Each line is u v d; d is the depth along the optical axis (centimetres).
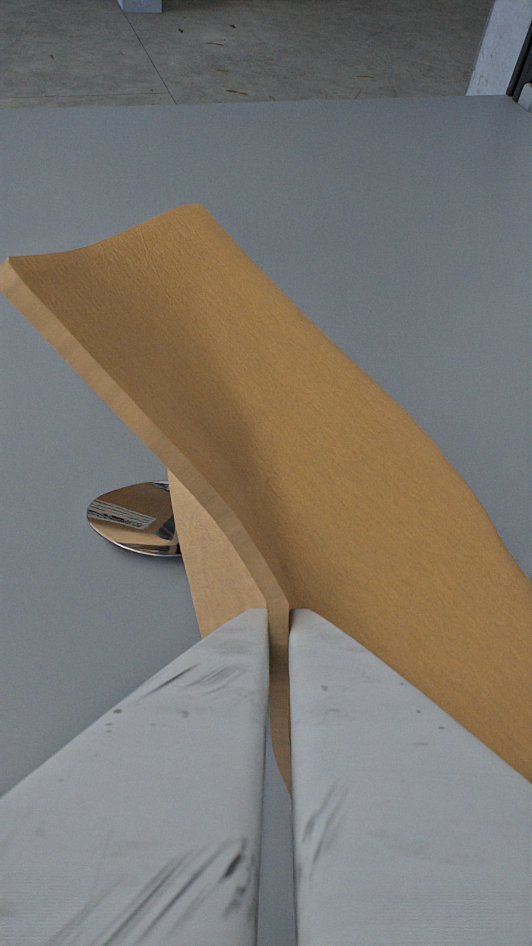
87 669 24.3
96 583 26.5
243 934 5.3
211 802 6.9
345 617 18.7
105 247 17.9
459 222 47.5
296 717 9.3
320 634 12.6
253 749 8.2
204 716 8.9
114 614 25.8
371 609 19.5
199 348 19.4
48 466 29.8
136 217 43.1
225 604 25.1
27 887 5.6
